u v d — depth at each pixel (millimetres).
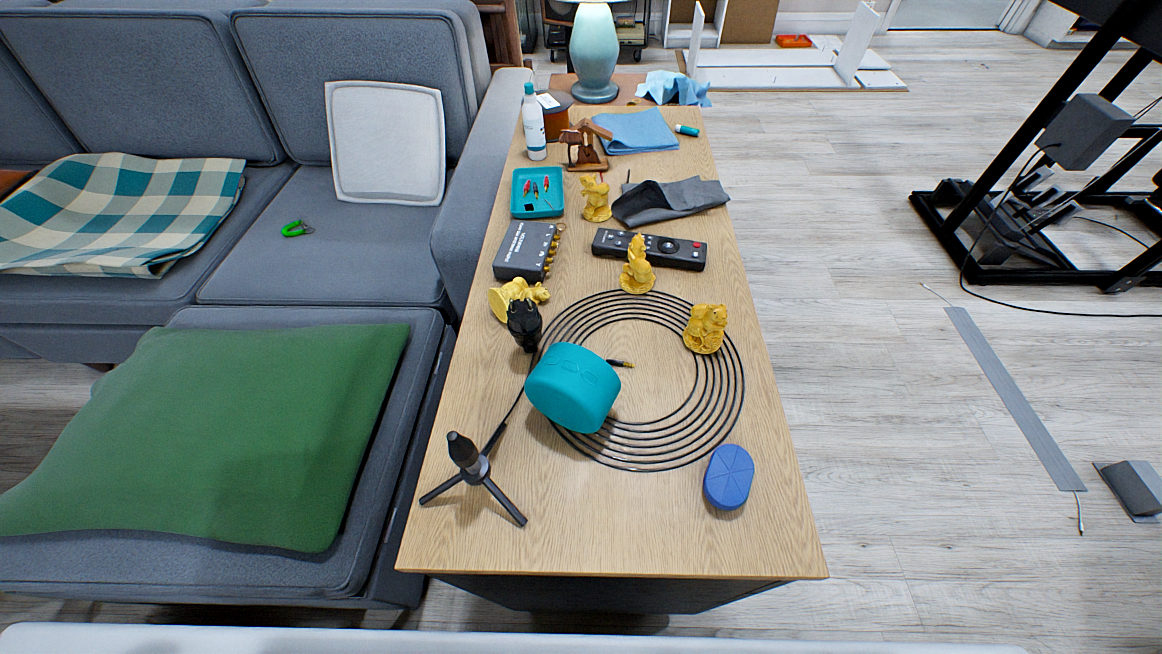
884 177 2051
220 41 1163
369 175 1218
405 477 848
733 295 592
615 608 806
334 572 673
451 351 1089
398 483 829
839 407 1298
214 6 1241
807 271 1661
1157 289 1589
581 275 618
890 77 2697
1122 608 979
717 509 417
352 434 760
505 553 395
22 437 1257
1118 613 973
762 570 385
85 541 696
